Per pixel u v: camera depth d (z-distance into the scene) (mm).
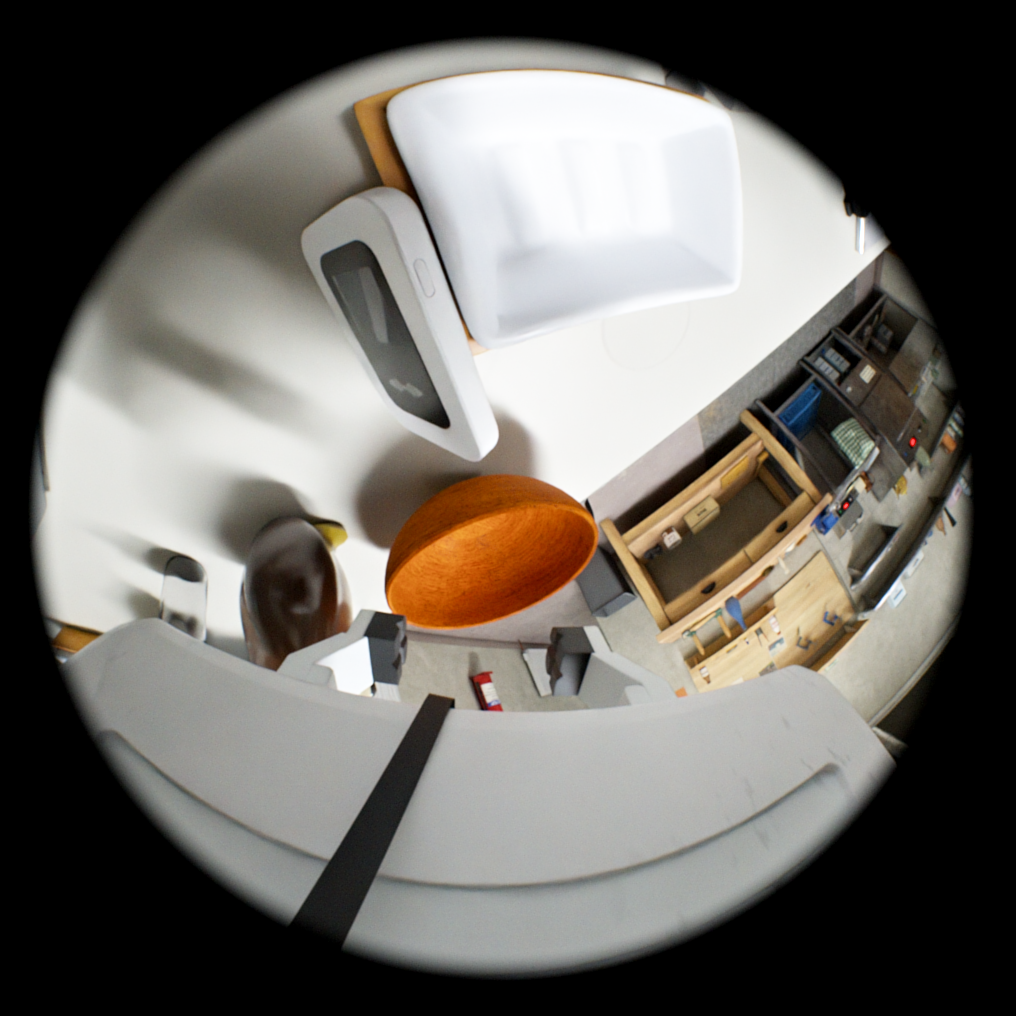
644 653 2262
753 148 53
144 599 155
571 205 78
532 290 88
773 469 2080
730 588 1557
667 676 2088
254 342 95
